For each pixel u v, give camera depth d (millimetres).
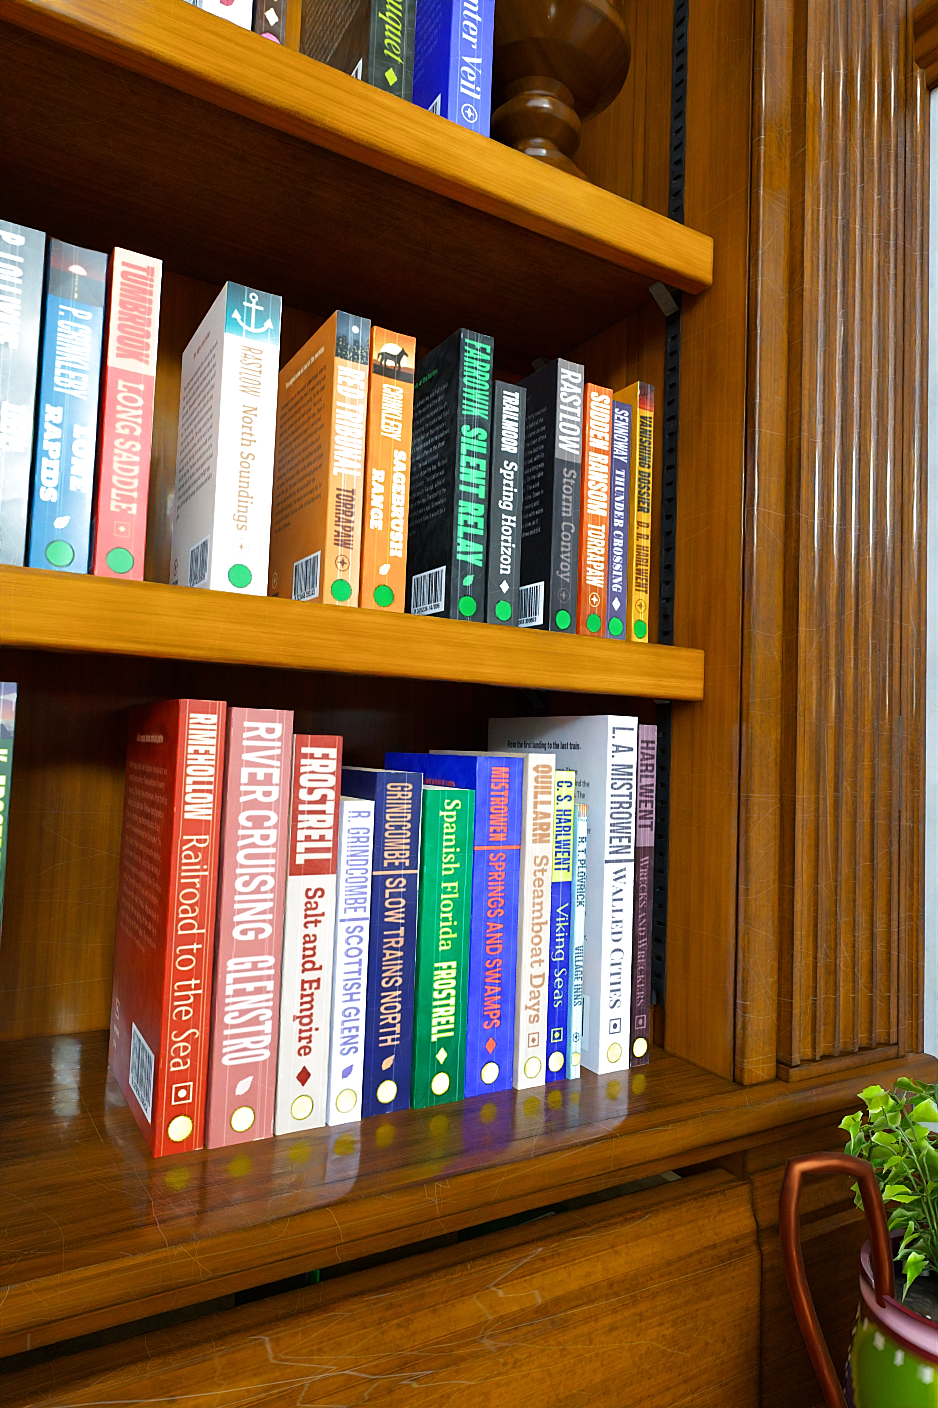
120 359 450
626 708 697
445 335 766
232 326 478
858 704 631
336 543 508
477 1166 452
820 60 639
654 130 711
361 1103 506
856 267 651
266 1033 477
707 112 659
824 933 611
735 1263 542
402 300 709
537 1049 564
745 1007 577
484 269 659
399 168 520
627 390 636
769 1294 556
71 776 635
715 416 632
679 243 621
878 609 646
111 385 447
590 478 602
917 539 677
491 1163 456
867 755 640
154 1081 457
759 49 617
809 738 609
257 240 632
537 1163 466
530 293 691
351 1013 501
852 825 627
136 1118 490
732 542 611
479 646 527
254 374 484
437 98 571
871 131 668
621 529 618
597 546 603
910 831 664
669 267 616
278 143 529
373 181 561
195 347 537
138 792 546
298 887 489
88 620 417
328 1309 422
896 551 660
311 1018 491
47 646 409
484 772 554
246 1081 471
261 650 459
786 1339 562
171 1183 423
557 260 643
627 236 597
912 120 688
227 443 475
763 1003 584
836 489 631
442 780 589
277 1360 405
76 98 498
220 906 469
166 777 478
